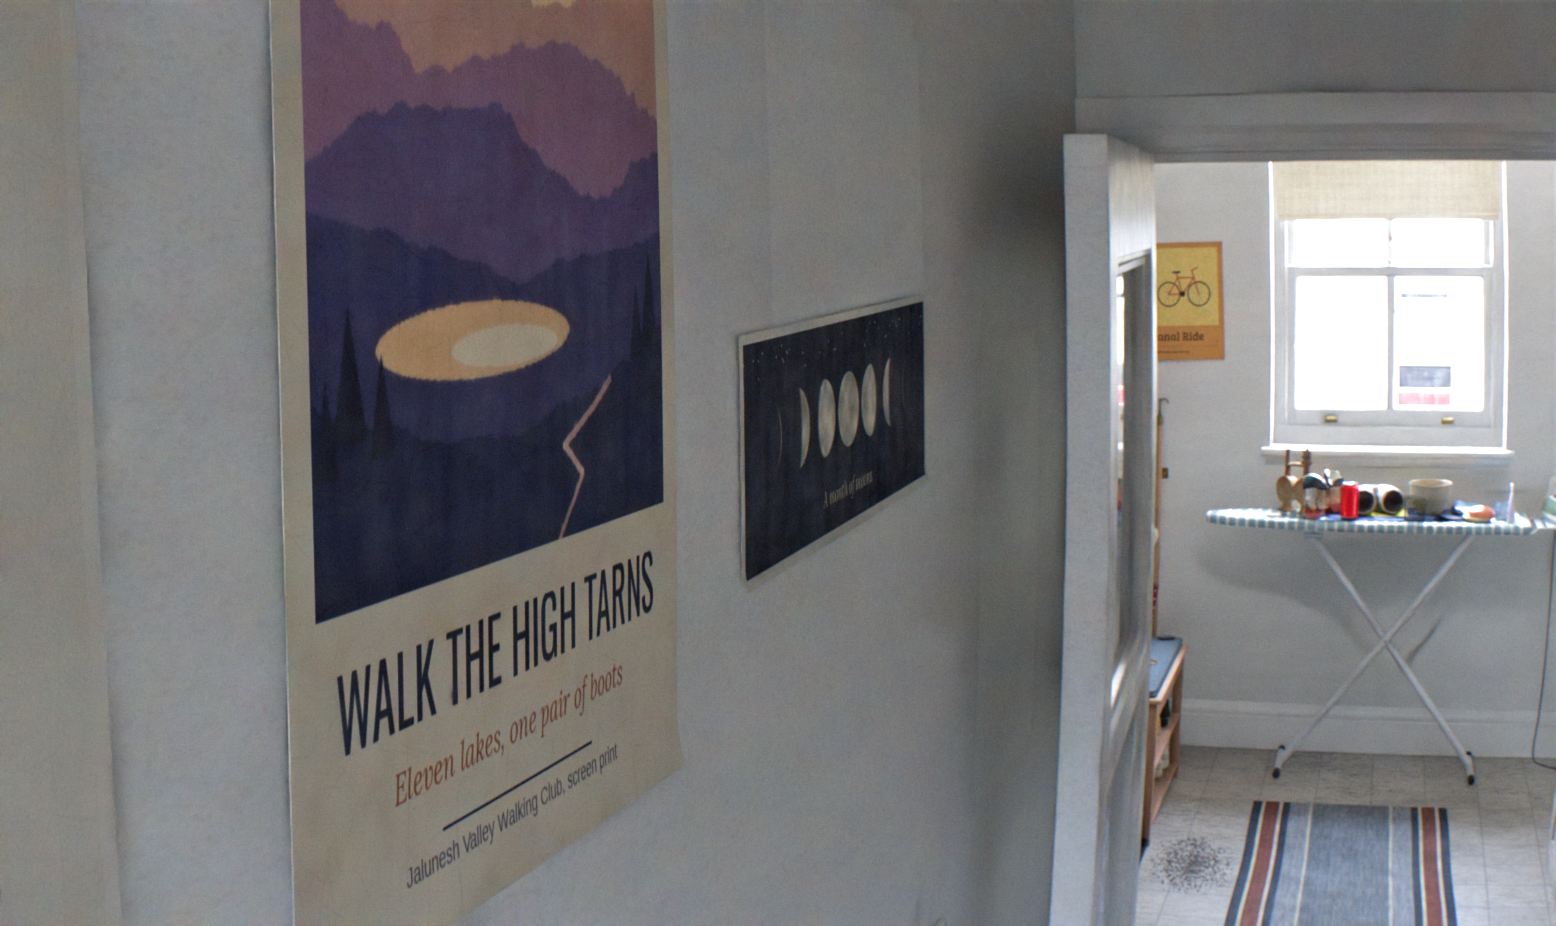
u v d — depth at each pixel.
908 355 1.497
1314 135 2.122
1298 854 5.420
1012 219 1.895
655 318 1.016
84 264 0.602
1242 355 6.587
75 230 0.598
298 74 0.708
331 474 0.731
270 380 0.699
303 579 0.714
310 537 0.718
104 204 0.614
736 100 1.138
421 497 0.793
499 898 0.869
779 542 1.208
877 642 1.439
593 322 0.944
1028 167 1.977
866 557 1.404
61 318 0.592
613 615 0.971
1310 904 4.991
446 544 0.812
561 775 0.919
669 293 1.034
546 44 0.896
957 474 1.673
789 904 1.263
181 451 0.652
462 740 0.828
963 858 1.758
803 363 1.248
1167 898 5.205
